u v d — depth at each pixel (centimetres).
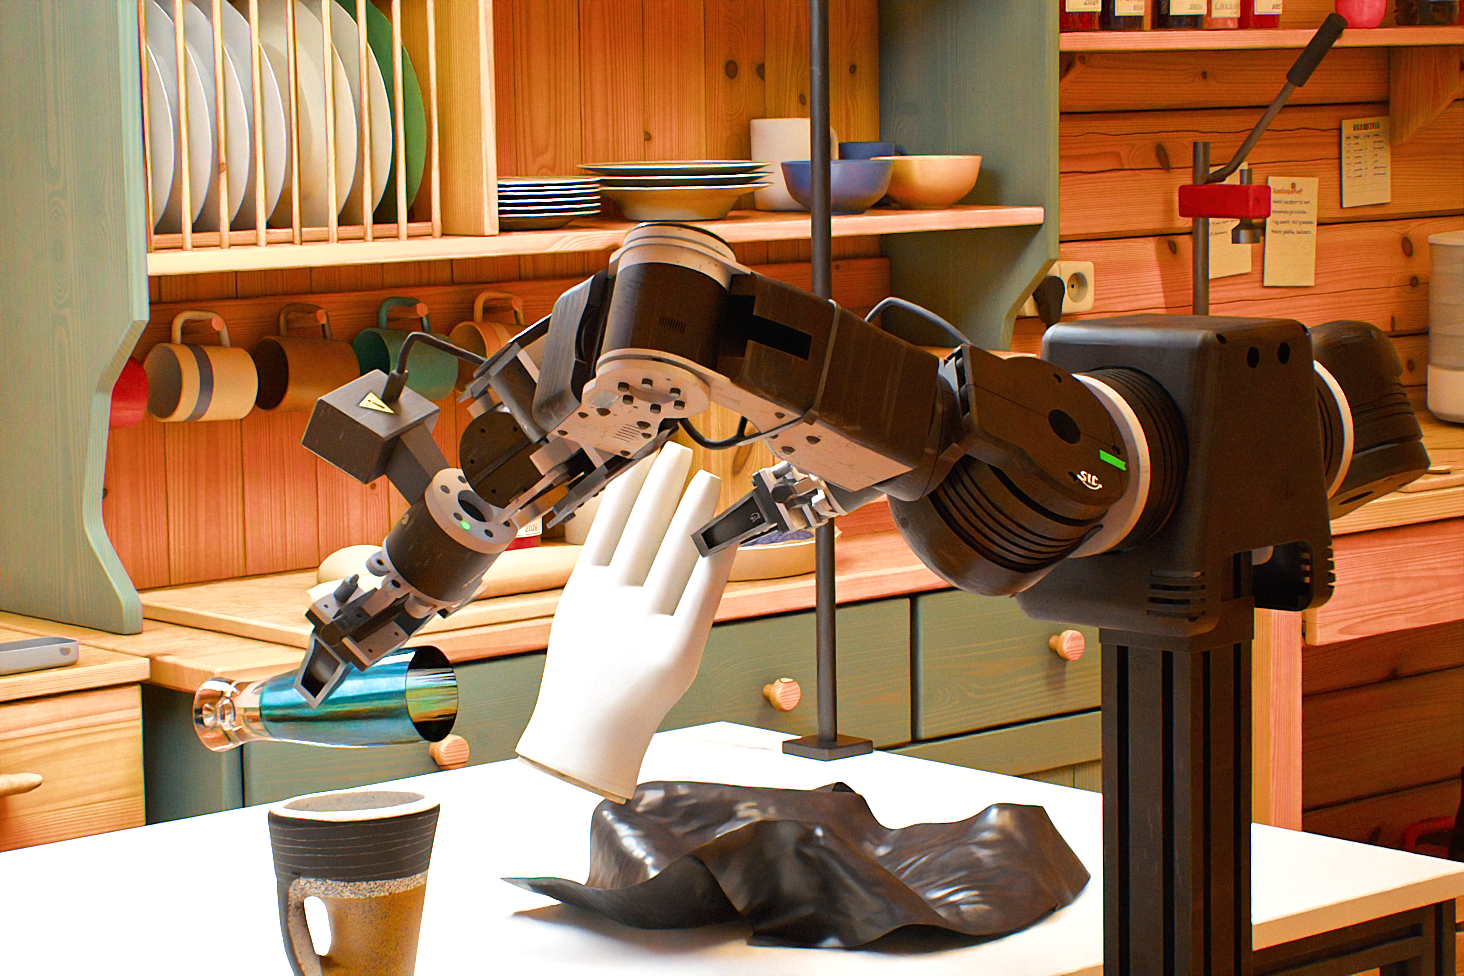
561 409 178.7
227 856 283.0
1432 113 493.2
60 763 317.9
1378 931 267.8
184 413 357.6
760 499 241.0
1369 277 499.4
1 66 342.7
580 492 186.6
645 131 405.5
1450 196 509.9
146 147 333.3
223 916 262.9
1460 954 447.5
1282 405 194.2
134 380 352.3
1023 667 387.8
